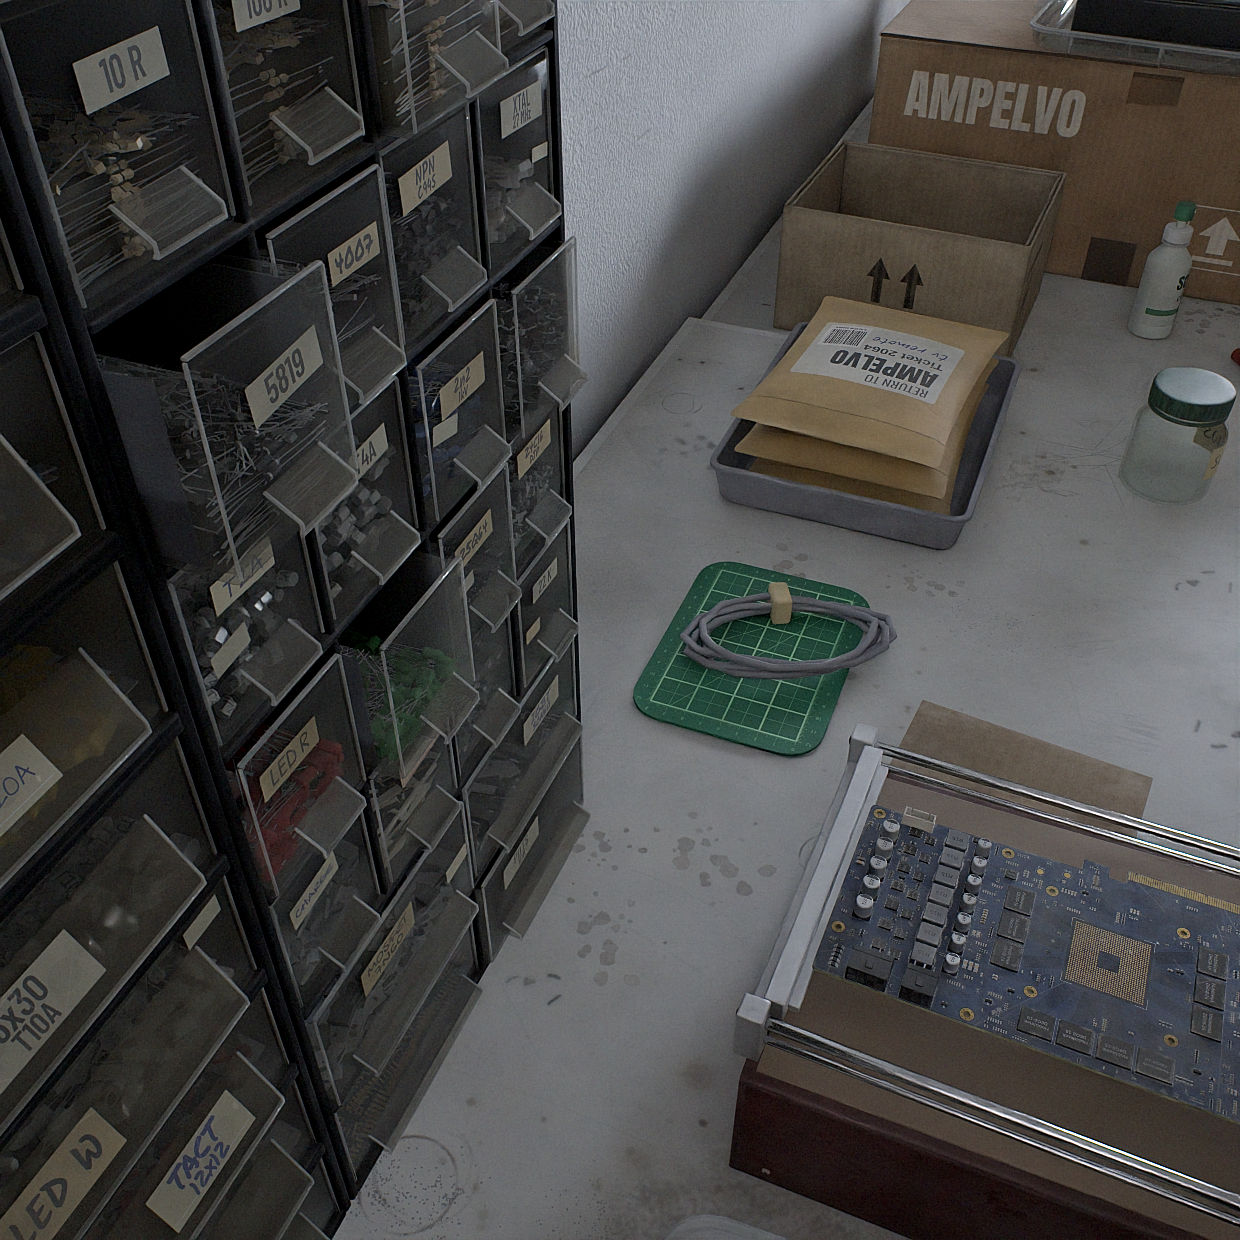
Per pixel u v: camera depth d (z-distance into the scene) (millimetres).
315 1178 560
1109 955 547
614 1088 620
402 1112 608
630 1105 614
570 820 750
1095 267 1348
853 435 949
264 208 340
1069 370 1210
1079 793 763
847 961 546
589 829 748
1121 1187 495
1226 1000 529
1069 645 873
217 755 381
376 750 474
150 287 304
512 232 492
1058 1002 529
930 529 940
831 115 1704
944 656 865
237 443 334
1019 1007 528
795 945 547
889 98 1331
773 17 1340
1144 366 1216
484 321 484
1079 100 1255
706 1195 580
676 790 771
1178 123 1230
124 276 308
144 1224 422
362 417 450
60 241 284
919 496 974
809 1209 574
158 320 367
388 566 459
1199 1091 498
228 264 343
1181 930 556
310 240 410
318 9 357
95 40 314
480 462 511
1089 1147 481
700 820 753
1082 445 1071
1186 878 611
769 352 1200
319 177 357
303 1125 524
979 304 1171
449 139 441
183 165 315
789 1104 529
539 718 649
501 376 514
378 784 537
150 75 288
